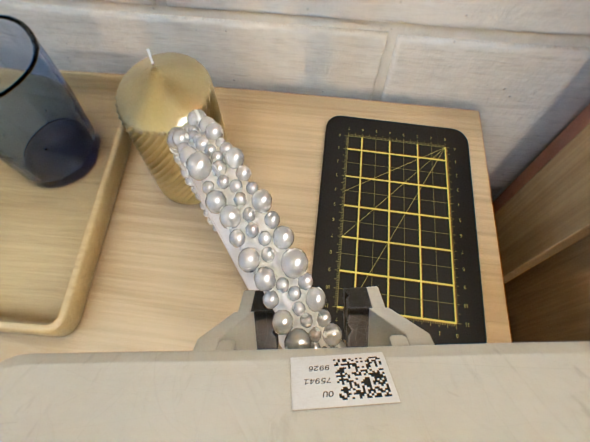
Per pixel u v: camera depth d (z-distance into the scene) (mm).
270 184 300
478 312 256
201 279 268
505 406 79
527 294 352
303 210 291
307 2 274
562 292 305
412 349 97
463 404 80
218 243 280
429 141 314
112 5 300
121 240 280
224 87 343
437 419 77
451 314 255
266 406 82
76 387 89
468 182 298
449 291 262
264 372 91
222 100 336
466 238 278
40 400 86
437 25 279
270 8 281
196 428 77
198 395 85
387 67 323
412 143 314
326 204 290
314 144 316
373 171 302
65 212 285
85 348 248
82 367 96
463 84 323
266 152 313
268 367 93
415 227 282
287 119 327
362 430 75
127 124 223
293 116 329
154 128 220
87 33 321
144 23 306
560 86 314
